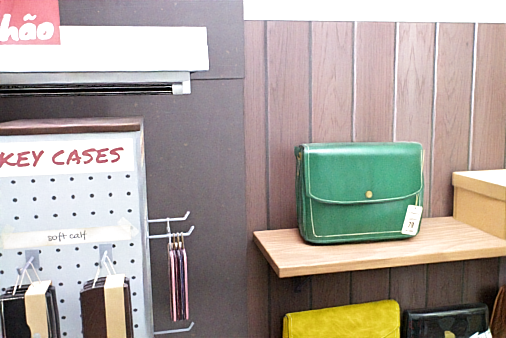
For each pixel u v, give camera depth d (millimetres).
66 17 923
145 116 980
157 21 958
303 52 1034
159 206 1011
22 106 931
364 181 931
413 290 1168
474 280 1200
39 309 628
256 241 1026
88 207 680
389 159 938
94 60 744
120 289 646
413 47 1082
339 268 865
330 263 861
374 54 1065
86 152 669
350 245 953
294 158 1062
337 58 1051
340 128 1074
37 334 631
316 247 945
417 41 1082
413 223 964
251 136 1035
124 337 656
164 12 958
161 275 1033
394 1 1058
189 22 971
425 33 1083
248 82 1018
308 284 1111
